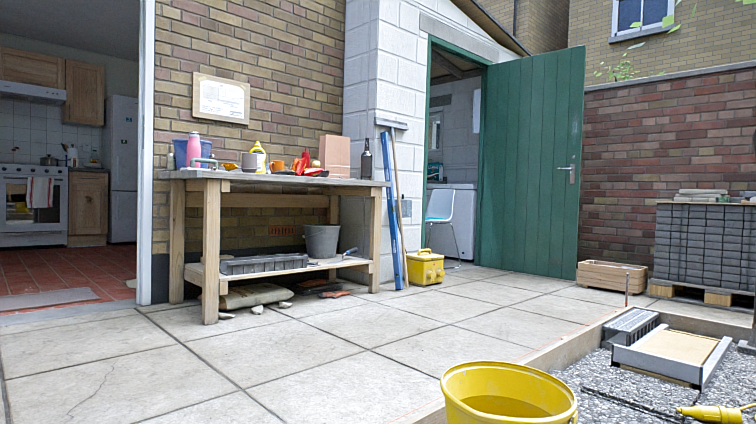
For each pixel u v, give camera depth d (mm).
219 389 1491
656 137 3910
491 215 4220
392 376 1642
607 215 4210
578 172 3643
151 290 2554
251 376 1606
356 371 1677
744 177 3465
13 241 4430
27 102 4909
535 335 2190
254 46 2939
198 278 2428
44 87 4667
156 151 2537
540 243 3875
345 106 3472
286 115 3143
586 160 4358
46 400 1380
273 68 3048
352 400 1441
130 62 5624
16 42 4827
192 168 2246
